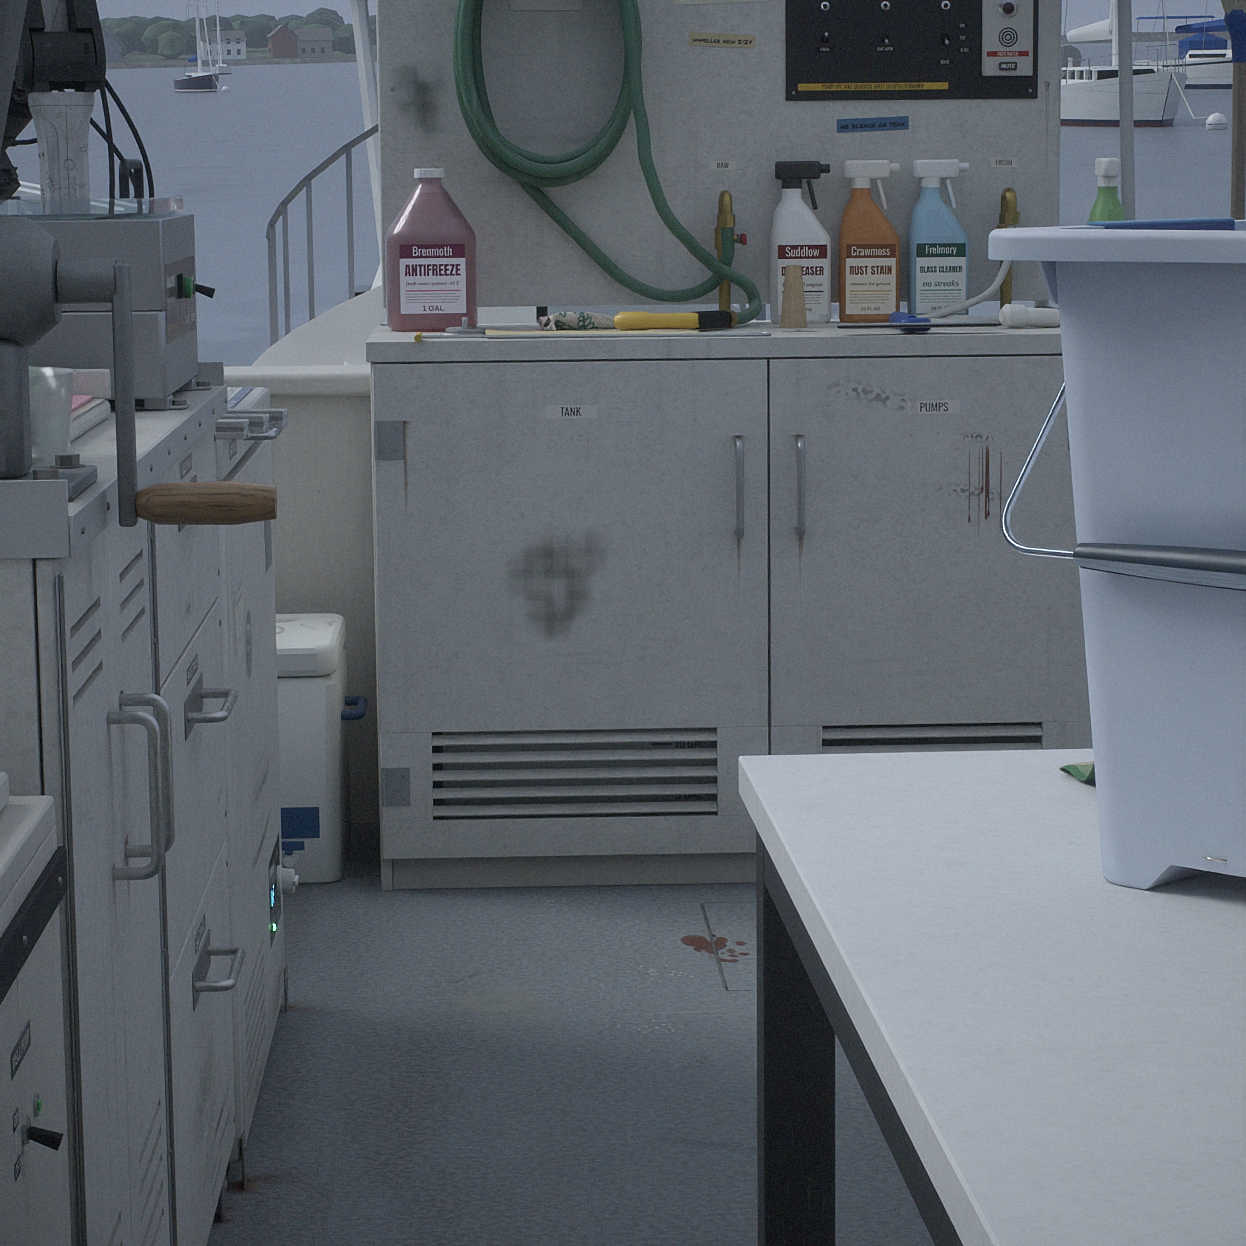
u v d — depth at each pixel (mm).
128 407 2279
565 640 4958
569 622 4955
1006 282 5333
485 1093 3929
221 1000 3342
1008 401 4931
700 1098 3899
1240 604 1570
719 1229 3422
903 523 4953
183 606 3003
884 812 1850
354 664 5506
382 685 4957
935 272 5295
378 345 4880
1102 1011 1416
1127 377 1589
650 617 4958
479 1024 4243
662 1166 3638
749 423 4920
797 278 5157
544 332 5030
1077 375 1611
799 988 1998
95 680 2338
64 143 3481
